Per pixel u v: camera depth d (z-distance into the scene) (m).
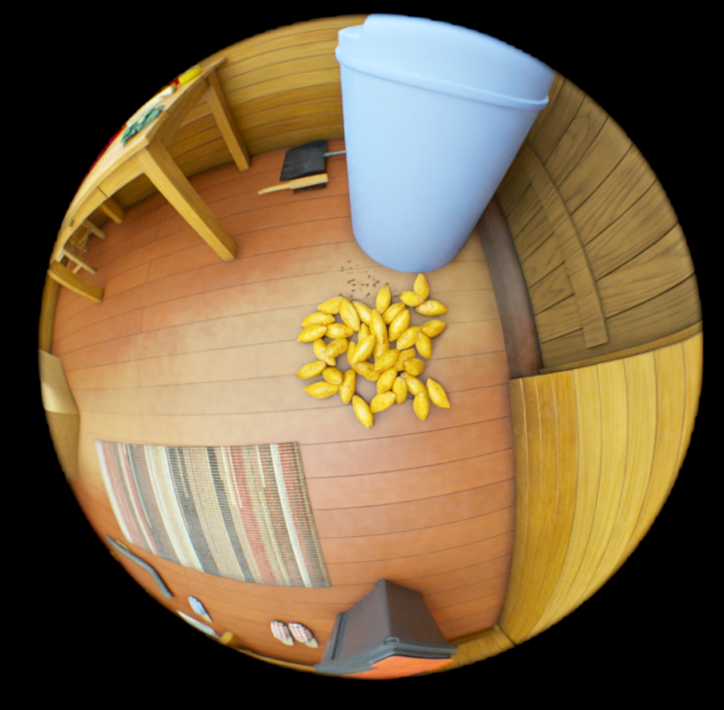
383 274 1.009
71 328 0.960
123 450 0.857
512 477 0.882
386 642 0.390
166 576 0.732
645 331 0.430
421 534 0.845
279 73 0.657
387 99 0.354
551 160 0.634
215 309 0.980
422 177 0.528
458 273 1.015
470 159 0.454
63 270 0.585
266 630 0.710
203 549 0.797
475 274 1.016
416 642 0.397
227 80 0.592
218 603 0.732
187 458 0.871
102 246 1.055
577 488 0.519
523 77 0.214
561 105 0.425
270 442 0.900
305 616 0.753
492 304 0.996
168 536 0.793
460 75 0.251
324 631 0.733
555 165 0.626
